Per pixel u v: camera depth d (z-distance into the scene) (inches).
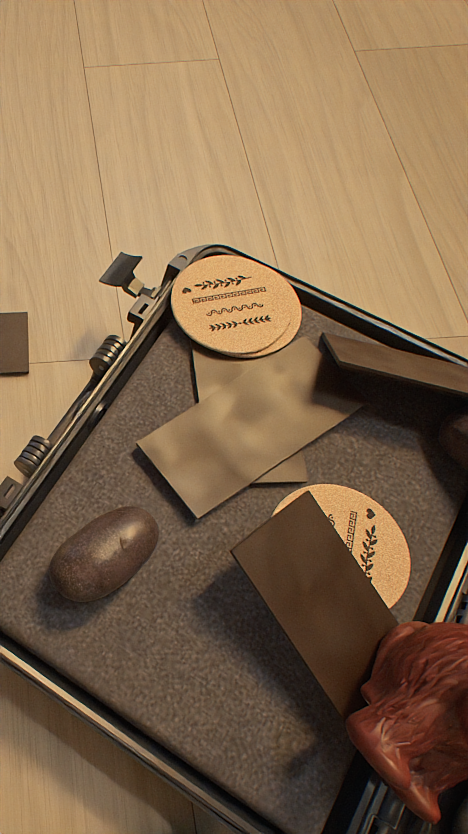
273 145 22.33
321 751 11.84
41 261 20.45
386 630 11.88
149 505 13.86
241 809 12.03
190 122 22.89
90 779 14.40
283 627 11.30
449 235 20.52
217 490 13.50
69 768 14.50
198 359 15.09
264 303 15.32
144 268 20.24
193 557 13.37
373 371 13.19
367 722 9.85
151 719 12.13
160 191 21.56
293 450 13.84
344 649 11.55
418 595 12.98
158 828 13.98
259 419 14.16
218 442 13.96
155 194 21.51
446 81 23.48
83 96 23.58
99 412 15.01
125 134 22.71
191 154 22.24
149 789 14.29
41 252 20.60
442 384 13.04
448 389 12.89
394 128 22.55
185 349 15.47
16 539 13.89
